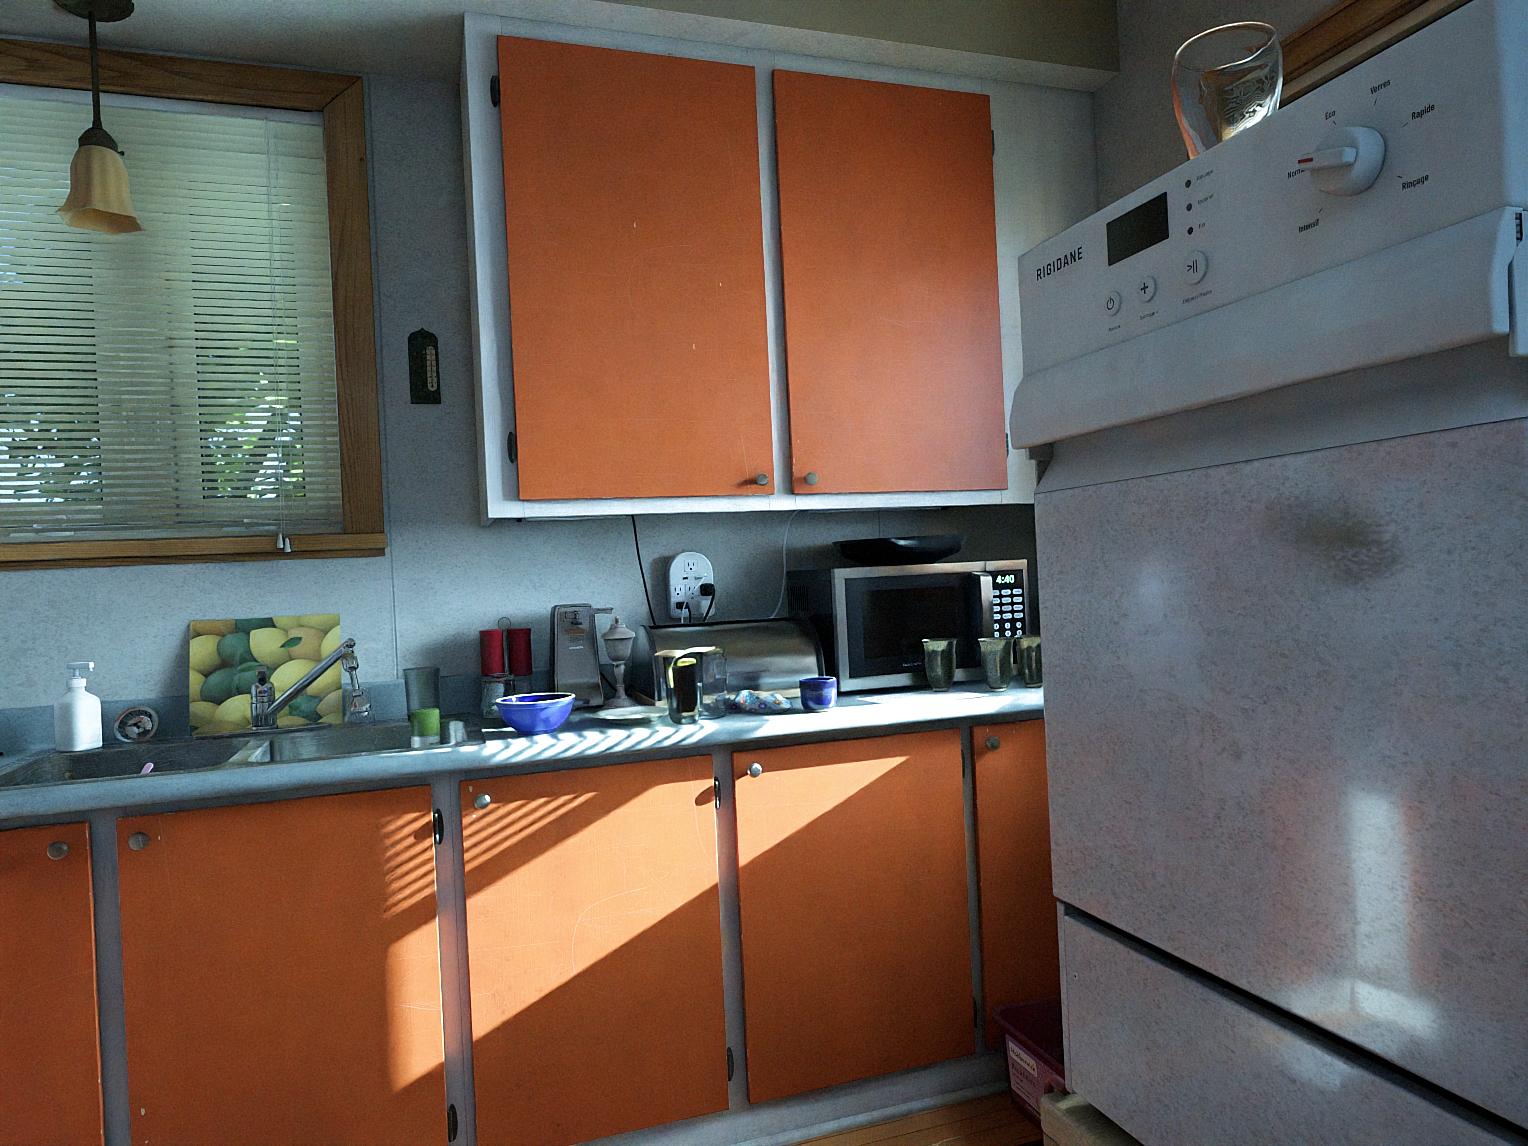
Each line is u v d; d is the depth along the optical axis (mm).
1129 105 2435
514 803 1835
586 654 2296
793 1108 2011
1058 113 2522
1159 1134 817
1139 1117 840
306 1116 1717
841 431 2299
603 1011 1881
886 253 2342
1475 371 563
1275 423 690
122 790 1602
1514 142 516
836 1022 2031
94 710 1994
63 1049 1605
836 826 2037
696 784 1945
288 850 1714
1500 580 534
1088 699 875
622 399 2138
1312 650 650
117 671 2119
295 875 1717
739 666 2244
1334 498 629
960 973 2123
